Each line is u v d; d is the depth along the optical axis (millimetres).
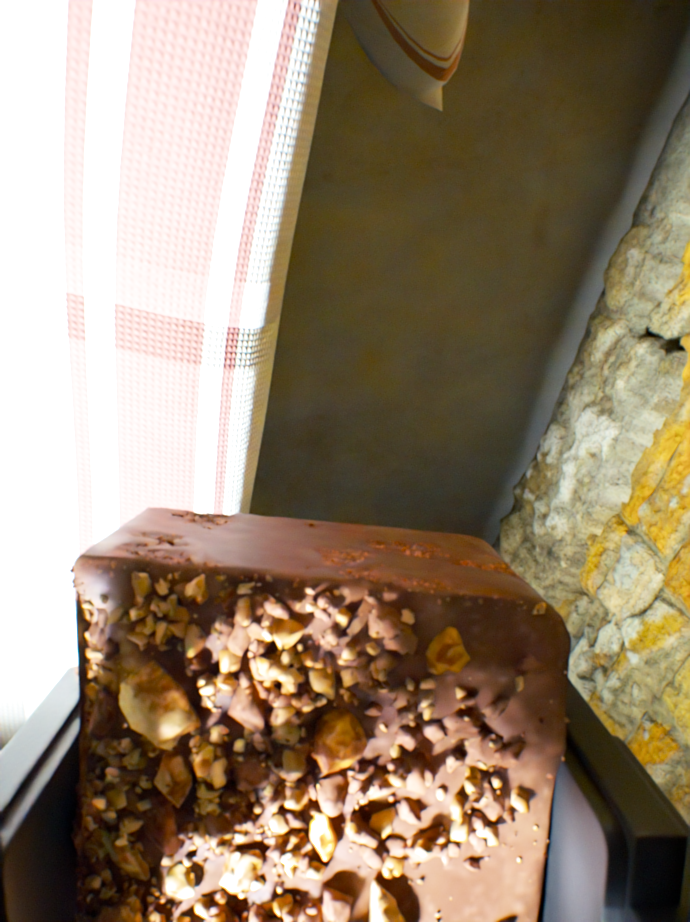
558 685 73
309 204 832
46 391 152
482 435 1041
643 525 816
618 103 806
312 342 930
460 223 864
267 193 134
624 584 827
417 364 965
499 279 910
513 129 810
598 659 873
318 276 881
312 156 802
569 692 85
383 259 878
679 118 807
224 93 120
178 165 125
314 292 892
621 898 63
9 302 141
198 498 170
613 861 62
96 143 123
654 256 824
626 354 850
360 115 784
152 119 121
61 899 74
